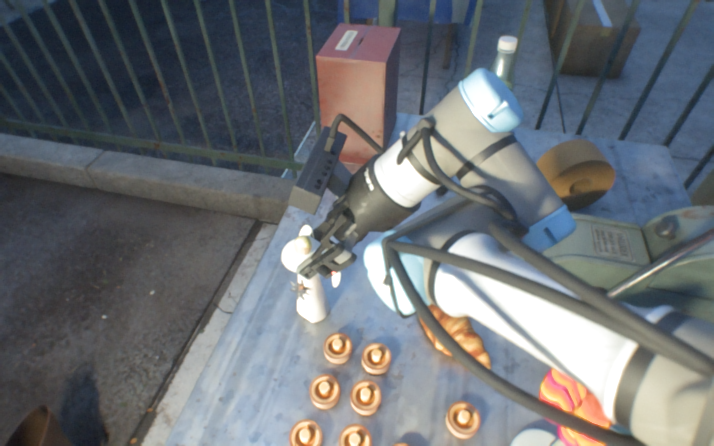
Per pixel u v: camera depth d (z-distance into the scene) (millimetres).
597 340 200
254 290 668
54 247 1791
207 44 1410
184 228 1851
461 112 354
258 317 633
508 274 207
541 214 338
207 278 1658
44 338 1489
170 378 1377
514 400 196
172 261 1722
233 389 558
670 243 528
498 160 348
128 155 2021
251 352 594
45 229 1868
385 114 821
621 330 167
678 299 544
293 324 624
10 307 1584
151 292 1615
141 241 1803
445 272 278
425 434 513
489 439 508
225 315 1540
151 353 1440
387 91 798
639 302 566
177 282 1647
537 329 226
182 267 1699
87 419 1291
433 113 379
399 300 306
